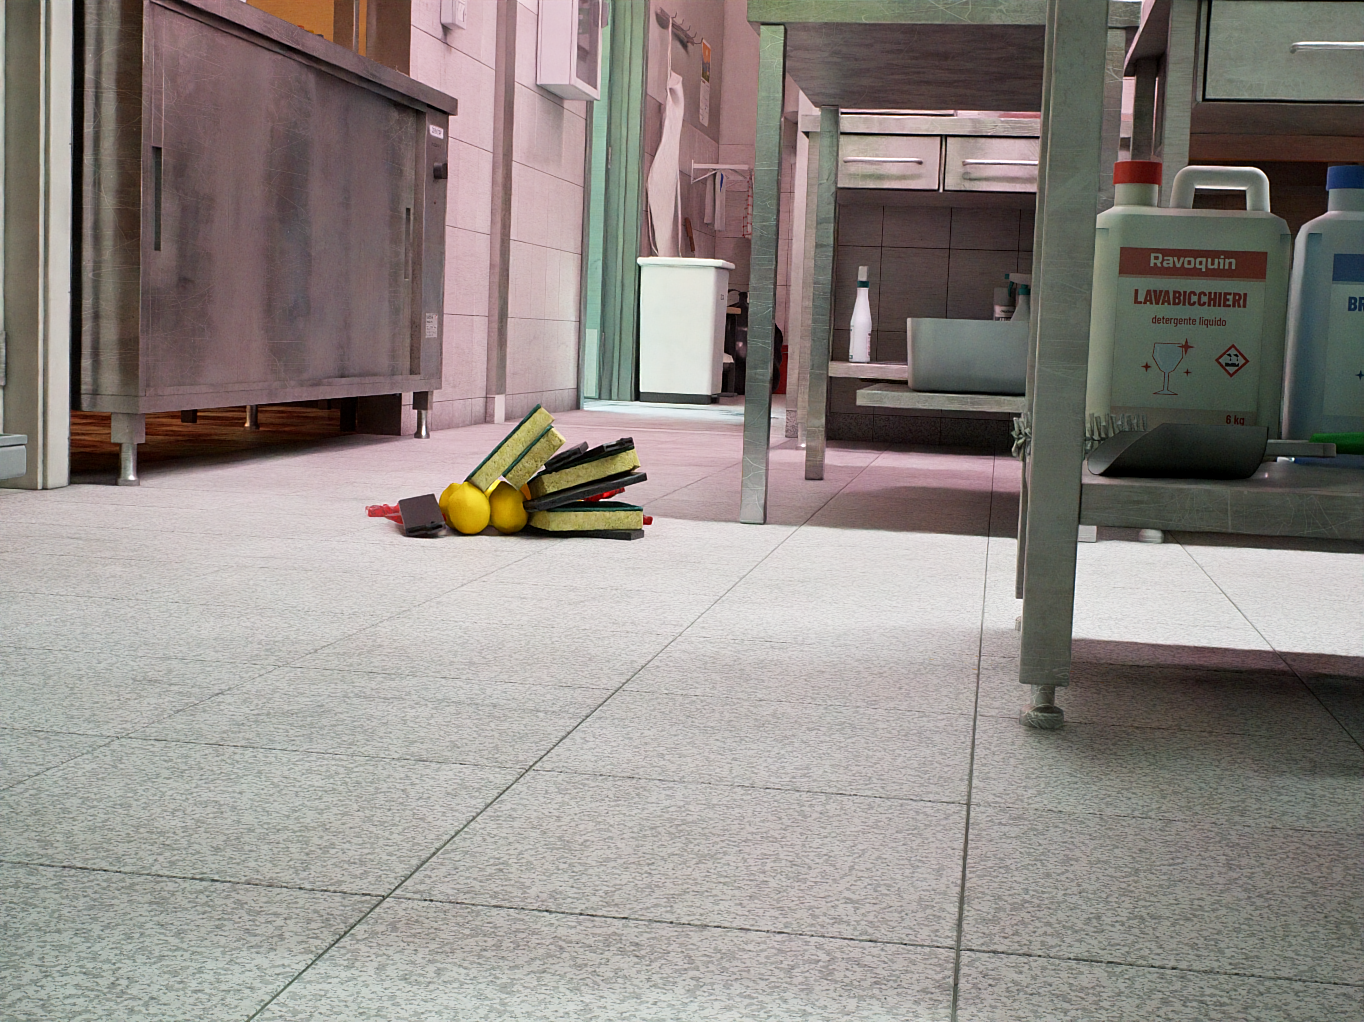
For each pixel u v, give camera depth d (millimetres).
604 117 7982
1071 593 1479
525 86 6125
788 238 10182
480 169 5655
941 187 4949
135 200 3200
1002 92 3650
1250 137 3344
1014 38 3004
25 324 3112
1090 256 1454
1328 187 1815
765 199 2983
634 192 8036
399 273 4662
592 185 8020
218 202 3524
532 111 6227
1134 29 2877
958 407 2959
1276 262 1778
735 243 10231
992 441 5595
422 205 4746
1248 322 1784
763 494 3024
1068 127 1449
